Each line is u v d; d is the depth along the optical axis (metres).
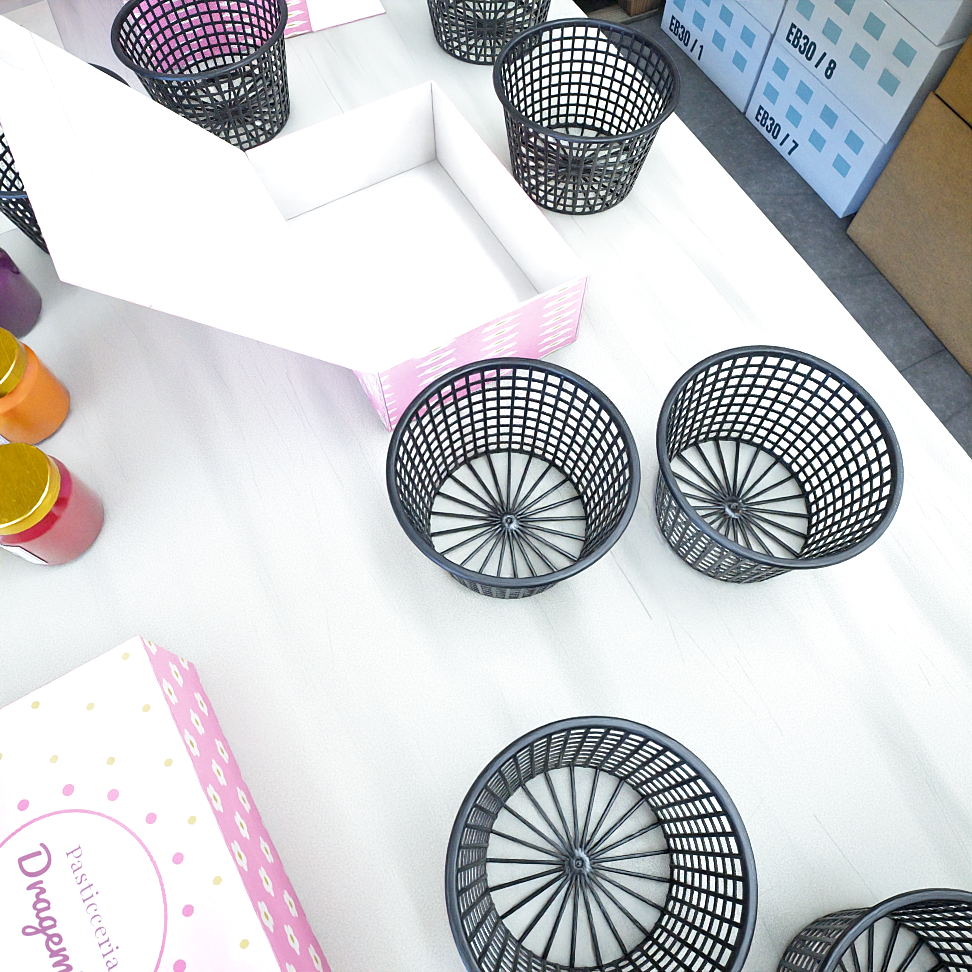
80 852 0.335
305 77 0.670
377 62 0.678
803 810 0.418
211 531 0.487
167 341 0.548
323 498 0.497
